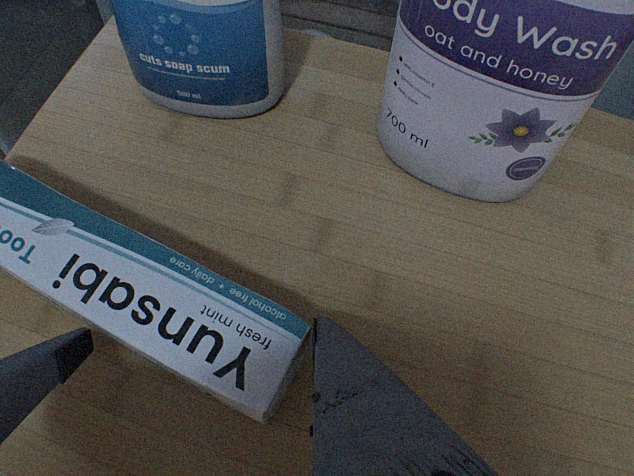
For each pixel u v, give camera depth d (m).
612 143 0.267
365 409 0.108
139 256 0.188
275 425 0.194
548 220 0.242
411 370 0.206
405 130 0.225
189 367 0.170
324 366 0.139
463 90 0.187
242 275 0.224
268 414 0.182
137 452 0.187
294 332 0.177
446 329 0.215
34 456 0.184
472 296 0.222
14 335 0.207
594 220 0.243
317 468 0.092
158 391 0.199
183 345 0.173
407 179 0.250
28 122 1.277
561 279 0.227
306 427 0.194
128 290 0.181
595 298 0.223
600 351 0.211
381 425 0.100
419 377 0.205
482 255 0.232
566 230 0.239
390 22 0.743
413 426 0.099
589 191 0.251
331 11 0.751
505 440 0.193
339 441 0.096
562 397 0.201
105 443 0.188
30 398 0.149
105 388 0.199
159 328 0.175
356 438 0.096
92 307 0.178
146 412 0.195
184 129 0.262
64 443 0.188
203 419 0.195
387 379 0.125
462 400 0.201
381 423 0.101
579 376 0.206
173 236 0.232
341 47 0.294
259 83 0.244
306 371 0.205
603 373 0.206
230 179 0.247
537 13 0.147
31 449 0.186
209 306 0.180
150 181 0.246
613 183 0.254
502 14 0.153
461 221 0.240
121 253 0.188
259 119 0.266
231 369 0.170
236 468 0.186
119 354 0.205
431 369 0.206
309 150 0.257
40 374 0.157
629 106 0.470
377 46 0.717
